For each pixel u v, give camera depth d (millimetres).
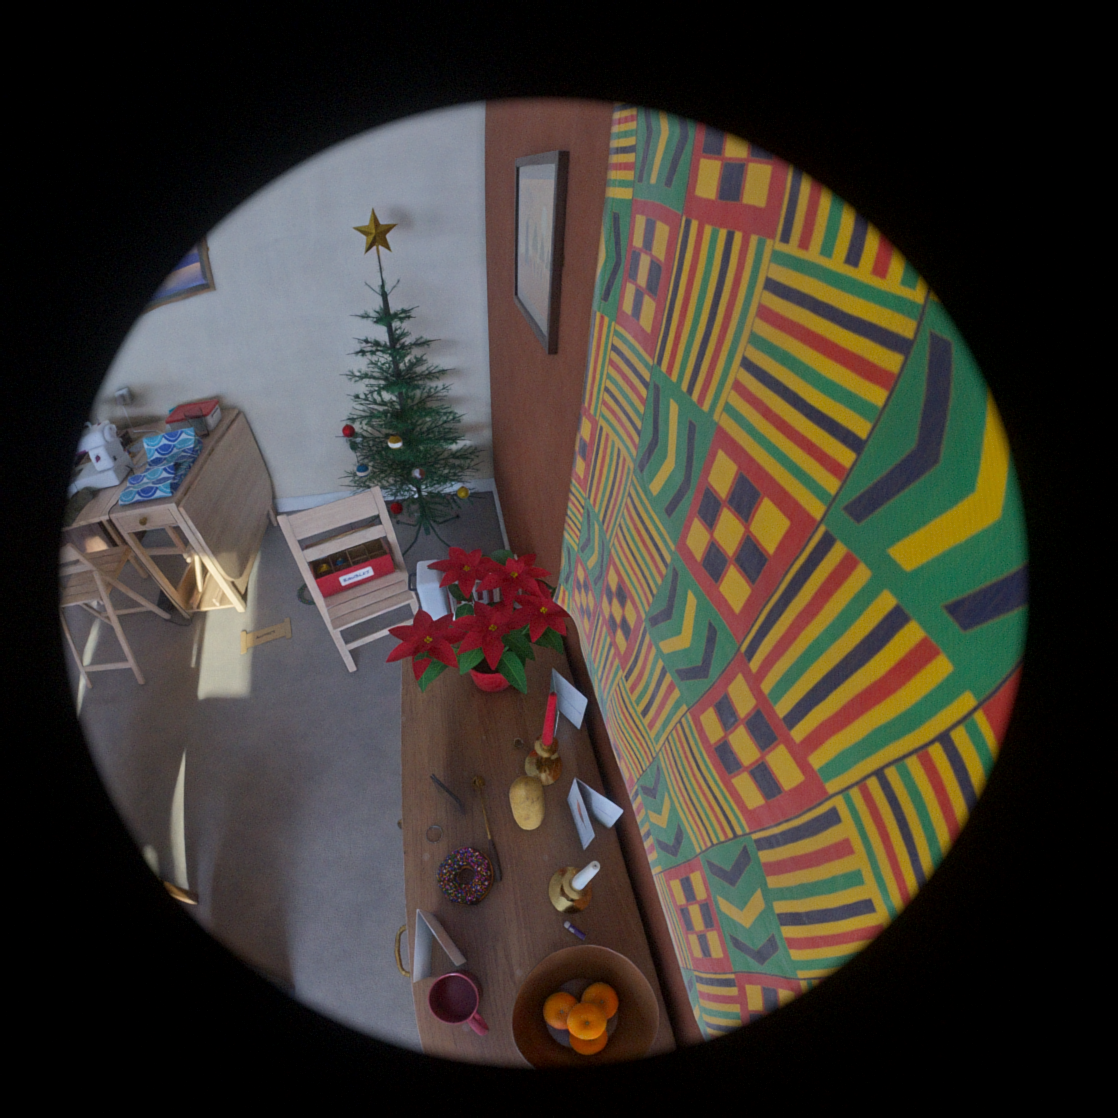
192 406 1983
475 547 2560
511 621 827
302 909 1285
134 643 1952
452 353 2258
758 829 259
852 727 176
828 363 165
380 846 1456
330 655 1997
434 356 2249
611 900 749
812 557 191
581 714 933
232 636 2032
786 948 224
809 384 176
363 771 1639
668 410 306
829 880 191
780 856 236
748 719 253
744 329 215
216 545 1847
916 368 127
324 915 1282
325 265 1805
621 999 618
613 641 491
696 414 273
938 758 134
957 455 117
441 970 656
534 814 800
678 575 319
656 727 405
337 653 2007
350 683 1903
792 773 219
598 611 536
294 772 1611
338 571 1714
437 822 832
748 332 211
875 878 161
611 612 482
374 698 1860
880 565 154
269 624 2098
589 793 775
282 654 1983
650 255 288
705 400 261
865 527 159
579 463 516
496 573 892
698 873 347
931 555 132
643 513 369
